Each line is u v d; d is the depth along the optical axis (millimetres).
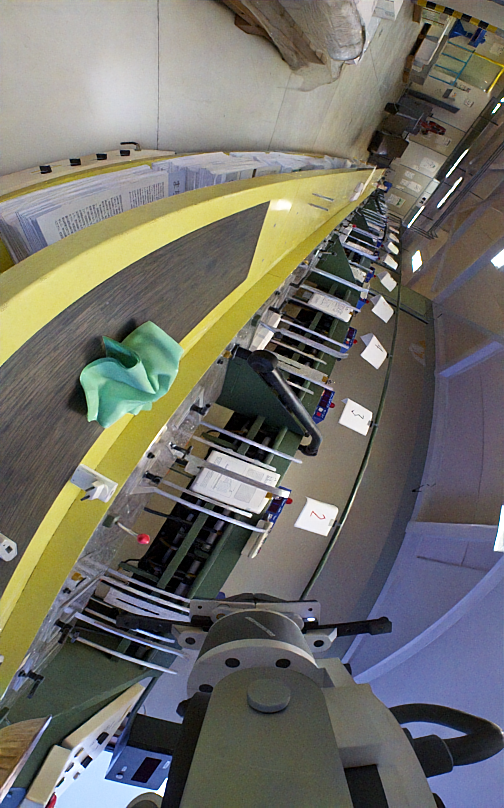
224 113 634
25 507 231
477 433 1968
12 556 138
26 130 252
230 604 131
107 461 401
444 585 1293
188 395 493
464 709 457
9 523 206
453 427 2341
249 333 729
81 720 241
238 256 422
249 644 69
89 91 254
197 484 840
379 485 2092
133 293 237
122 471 399
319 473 2043
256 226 388
